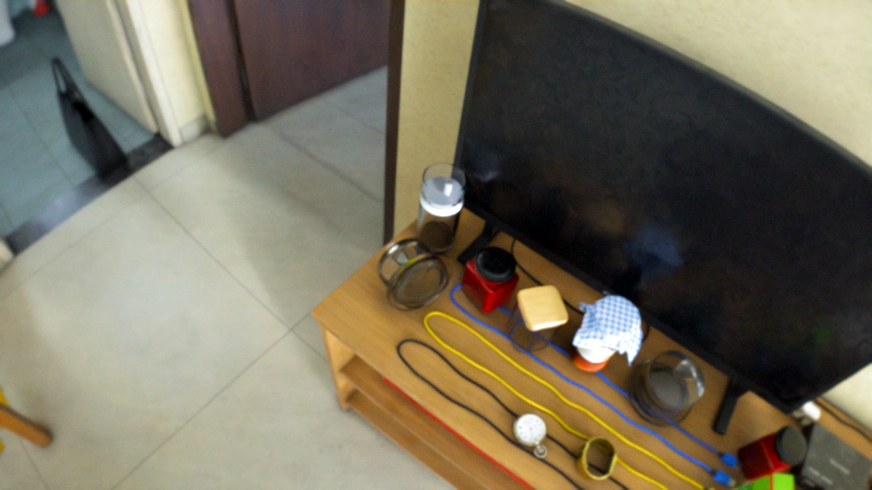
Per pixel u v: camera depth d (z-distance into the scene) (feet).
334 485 3.516
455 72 2.916
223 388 3.941
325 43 6.227
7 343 3.851
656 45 1.582
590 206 2.238
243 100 5.970
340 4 5.958
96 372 3.847
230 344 4.223
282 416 3.846
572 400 2.318
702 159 1.707
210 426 3.704
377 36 6.844
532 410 2.273
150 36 4.669
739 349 2.099
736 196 1.691
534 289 2.349
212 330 4.292
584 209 2.274
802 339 1.805
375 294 2.642
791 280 1.704
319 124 6.345
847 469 1.907
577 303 2.704
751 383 2.160
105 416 3.599
